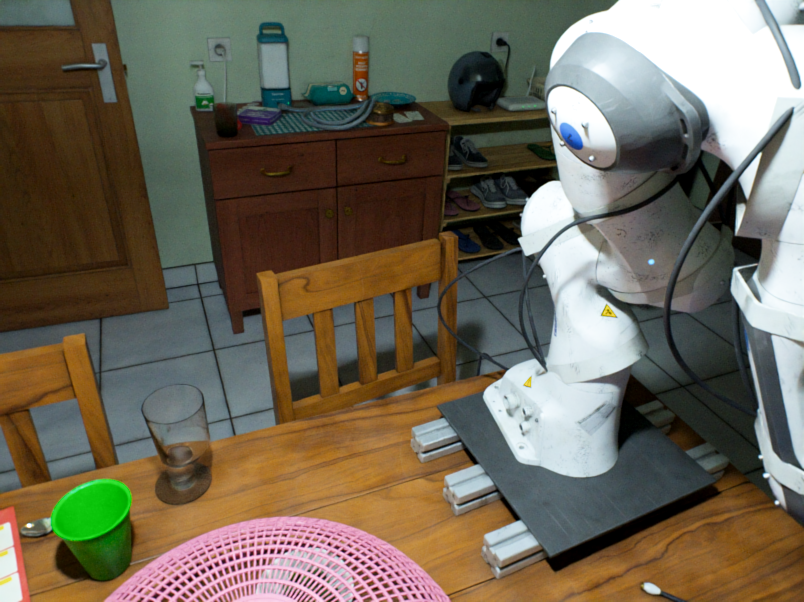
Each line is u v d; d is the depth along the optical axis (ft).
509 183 9.588
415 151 7.578
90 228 7.515
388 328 8.274
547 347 8.062
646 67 1.257
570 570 2.563
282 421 3.935
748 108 1.231
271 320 3.631
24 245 7.355
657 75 1.253
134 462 2.956
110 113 6.923
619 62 1.271
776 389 1.551
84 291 7.874
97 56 6.585
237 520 2.700
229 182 6.860
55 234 7.411
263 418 6.703
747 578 2.569
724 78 1.260
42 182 7.068
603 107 1.295
